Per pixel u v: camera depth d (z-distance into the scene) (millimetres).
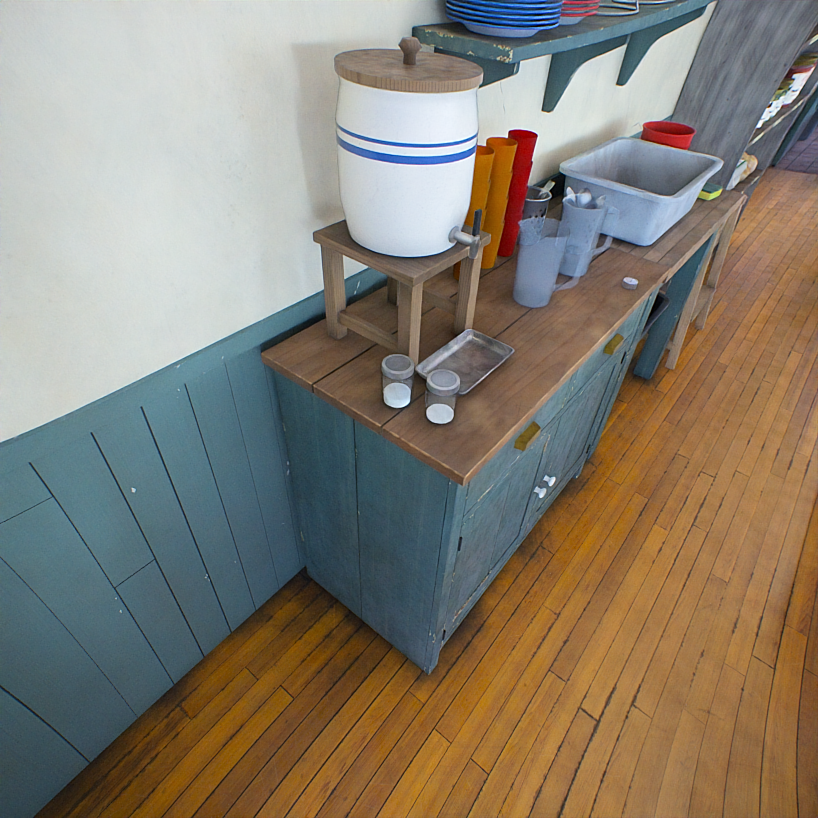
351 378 1073
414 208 892
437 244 963
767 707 1545
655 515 2015
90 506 990
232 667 1505
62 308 799
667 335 2468
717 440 2351
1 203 704
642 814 1339
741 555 1909
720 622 1713
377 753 1375
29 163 707
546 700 1499
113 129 754
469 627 1639
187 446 1112
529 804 1325
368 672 1520
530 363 1154
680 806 1361
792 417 2505
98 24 712
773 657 1648
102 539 1046
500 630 1639
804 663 1648
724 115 2592
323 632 1596
